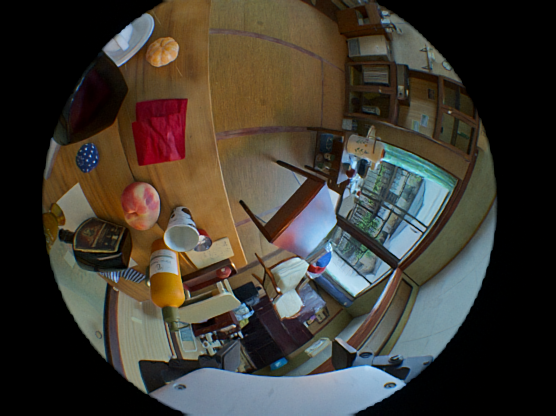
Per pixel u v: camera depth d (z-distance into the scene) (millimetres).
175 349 639
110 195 145
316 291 3570
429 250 872
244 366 1008
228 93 673
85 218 102
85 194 94
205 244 331
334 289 2866
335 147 1286
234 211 1218
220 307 1062
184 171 236
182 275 364
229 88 654
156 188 213
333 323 2561
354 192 1708
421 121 636
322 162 1325
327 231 1273
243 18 295
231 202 1151
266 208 1428
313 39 582
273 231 837
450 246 539
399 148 1071
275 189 1360
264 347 1892
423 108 529
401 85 502
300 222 853
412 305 775
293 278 1487
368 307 2045
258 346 1913
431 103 397
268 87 772
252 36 441
